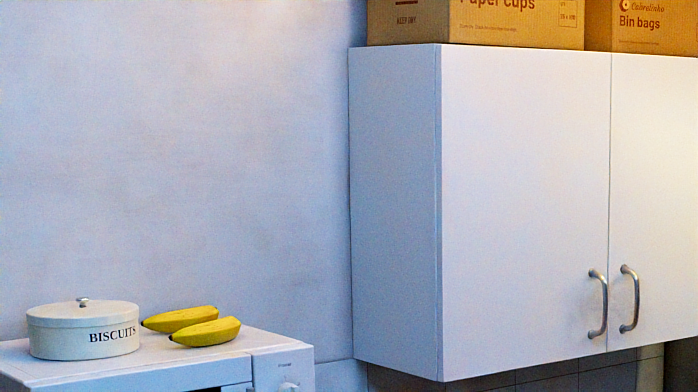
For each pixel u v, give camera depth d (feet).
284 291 7.666
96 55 6.578
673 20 8.507
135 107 6.787
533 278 7.826
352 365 8.087
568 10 7.787
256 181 7.408
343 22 7.669
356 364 8.109
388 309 7.741
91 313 5.935
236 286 7.419
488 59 7.300
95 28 6.550
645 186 8.436
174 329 6.588
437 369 7.464
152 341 6.389
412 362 7.625
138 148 6.838
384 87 7.483
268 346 6.324
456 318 7.427
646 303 8.619
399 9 7.332
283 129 7.486
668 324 8.819
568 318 8.099
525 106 7.562
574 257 8.055
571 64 7.781
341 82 7.728
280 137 7.479
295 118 7.533
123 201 6.822
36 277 6.530
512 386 9.134
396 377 8.360
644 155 8.383
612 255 8.306
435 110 7.161
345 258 7.954
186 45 6.946
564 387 9.522
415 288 7.505
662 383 10.338
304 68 7.523
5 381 5.597
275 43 7.353
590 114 7.965
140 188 6.883
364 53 7.592
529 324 7.860
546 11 7.640
